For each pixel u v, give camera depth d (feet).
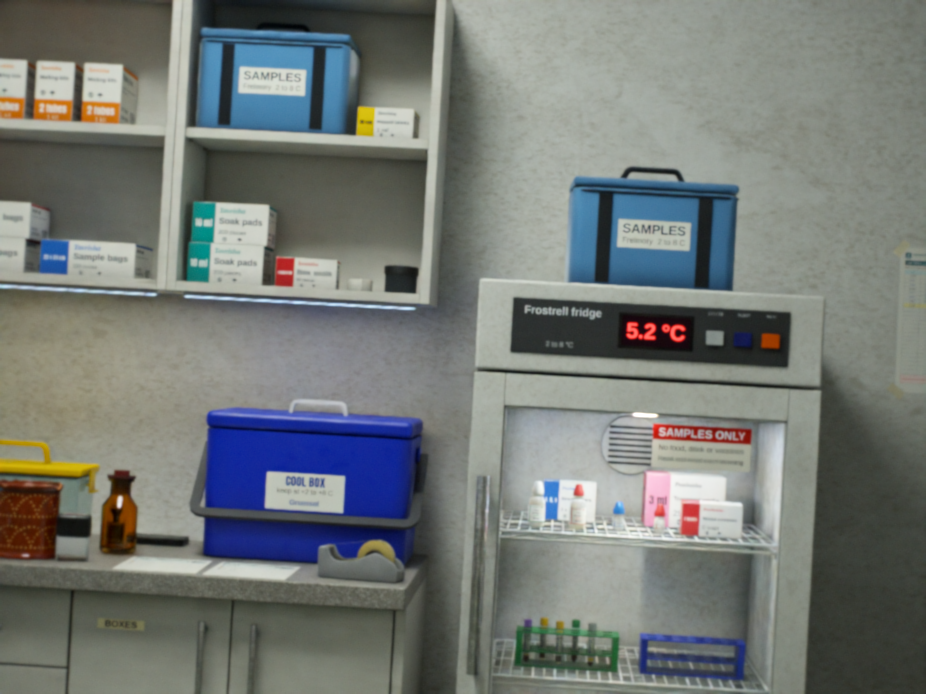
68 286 12.261
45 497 11.292
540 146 12.882
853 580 12.744
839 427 12.761
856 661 12.736
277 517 11.874
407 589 11.053
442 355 12.897
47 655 11.141
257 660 11.081
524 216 12.882
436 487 12.888
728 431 10.767
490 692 10.803
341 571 11.189
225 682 11.088
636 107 12.854
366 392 12.919
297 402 12.361
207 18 12.643
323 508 11.907
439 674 12.871
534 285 10.819
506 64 12.901
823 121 12.792
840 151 12.784
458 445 12.884
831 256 12.778
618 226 11.204
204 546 11.989
